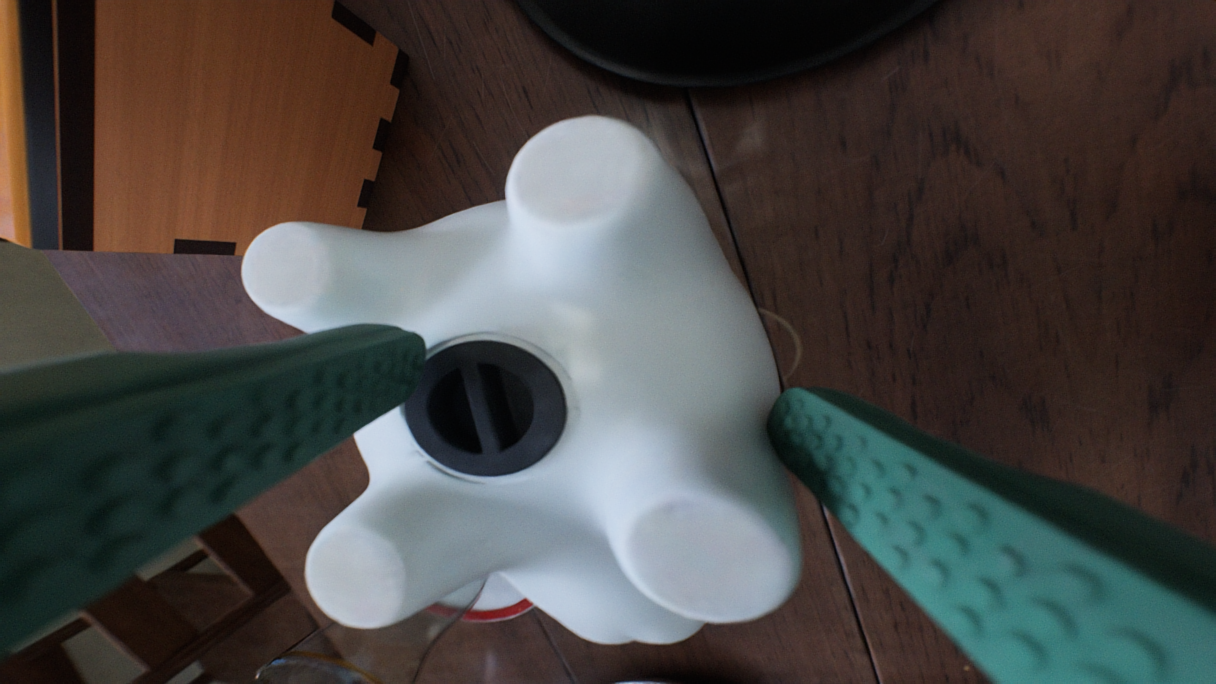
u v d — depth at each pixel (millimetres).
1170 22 116
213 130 115
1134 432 152
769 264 157
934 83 130
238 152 123
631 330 73
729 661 227
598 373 72
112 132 97
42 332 951
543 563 85
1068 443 158
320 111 138
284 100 127
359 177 168
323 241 73
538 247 67
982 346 152
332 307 75
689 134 148
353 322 78
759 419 79
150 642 426
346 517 71
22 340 919
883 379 163
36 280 969
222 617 480
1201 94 120
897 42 129
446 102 160
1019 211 137
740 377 79
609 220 59
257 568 523
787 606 208
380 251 79
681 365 73
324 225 76
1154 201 130
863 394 166
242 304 211
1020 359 151
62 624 843
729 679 232
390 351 62
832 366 165
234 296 210
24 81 83
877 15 121
